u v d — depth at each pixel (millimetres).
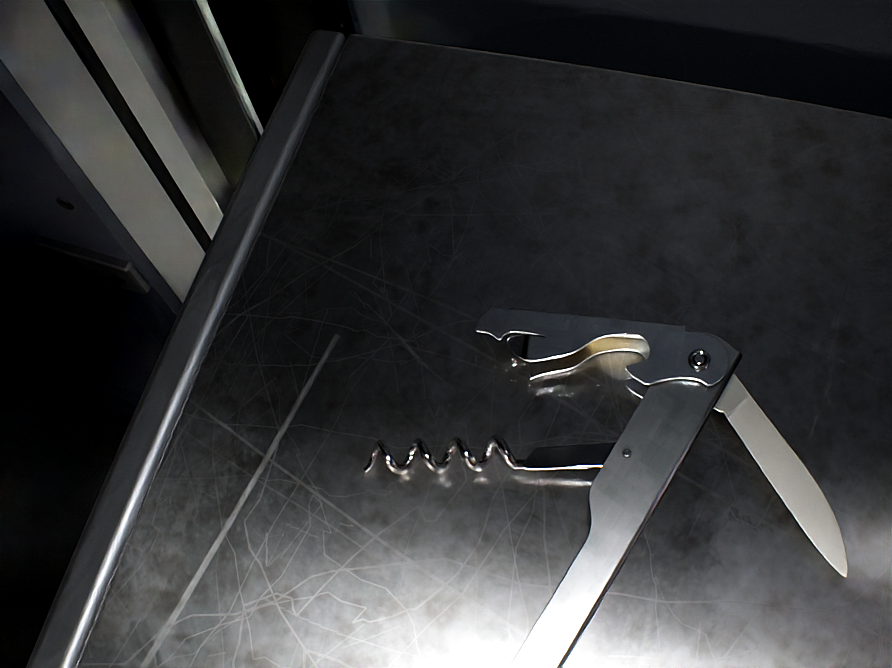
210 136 400
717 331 215
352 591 199
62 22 430
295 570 203
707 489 199
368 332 227
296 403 221
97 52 452
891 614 182
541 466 200
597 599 185
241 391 224
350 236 240
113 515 214
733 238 225
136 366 1004
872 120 236
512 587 195
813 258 220
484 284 228
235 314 234
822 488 196
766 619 186
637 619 189
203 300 236
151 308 760
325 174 250
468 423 213
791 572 189
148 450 220
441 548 201
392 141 252
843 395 204
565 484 204
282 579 202
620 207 233
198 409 223
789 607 186
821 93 290
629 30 293
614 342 215
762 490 197
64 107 520
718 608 188
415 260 234
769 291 218
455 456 210
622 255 227
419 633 194
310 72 266
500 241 233
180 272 693
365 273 234
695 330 216
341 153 252
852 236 221
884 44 264
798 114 239
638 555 195
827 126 236
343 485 210
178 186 559
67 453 1296
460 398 216
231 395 224
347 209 244
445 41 324
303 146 255
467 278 230
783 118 239
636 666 185
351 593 199
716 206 230
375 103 259
